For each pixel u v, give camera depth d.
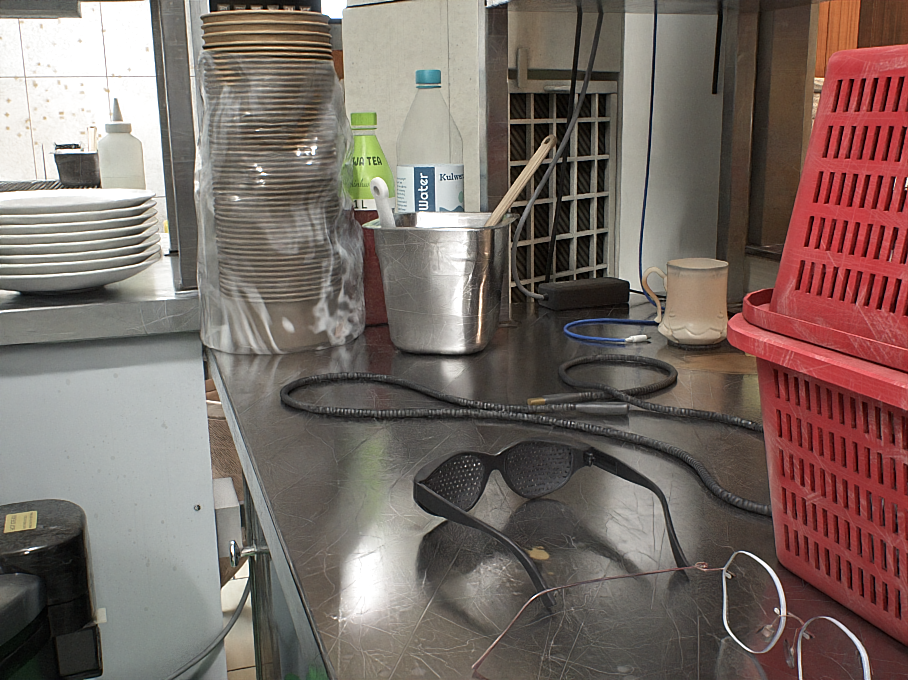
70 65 3.232
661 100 1.644
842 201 0.521
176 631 1.355
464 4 1.397
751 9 1.245
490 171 1.231
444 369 1.069
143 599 1.331
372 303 1.282
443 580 0.588
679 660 0.499
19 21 3.159
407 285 1.102
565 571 0.597
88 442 1.264
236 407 0.943
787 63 1.402
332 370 1.073
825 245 0.530
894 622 0.509
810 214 0.543
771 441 0.575
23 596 0.944
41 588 0.979
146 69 3.306
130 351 1.256
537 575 0.556
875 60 0.505
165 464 1.301
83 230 1.208
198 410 1.299
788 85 1.410
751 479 0.740
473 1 1.385
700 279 1.122
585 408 0.898
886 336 0.487
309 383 1.022
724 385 0.991
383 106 1.550
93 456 1.270
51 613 1.000
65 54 3.221
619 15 1.617
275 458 0.802
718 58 1.463
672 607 0.552
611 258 1.708
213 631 1.372
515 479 0.704
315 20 1.121
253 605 1.301
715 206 1.518
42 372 1.229
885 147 0.497
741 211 1.355
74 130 3.278
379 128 1.565
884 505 0.494
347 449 0.820
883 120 0.498
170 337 1.268
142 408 1.276
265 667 1.224
